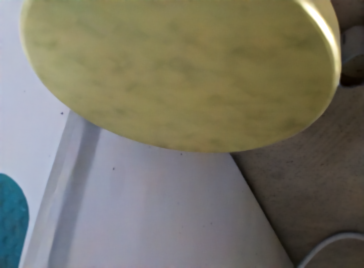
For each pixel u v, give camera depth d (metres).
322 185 0.425
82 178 0.191
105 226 0.205
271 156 0.396
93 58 0.139
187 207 0.285
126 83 0.147
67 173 0.183
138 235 0.230
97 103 0.159
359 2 0.243
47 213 0.171
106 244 0.204
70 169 0.184
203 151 0.175
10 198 0.128
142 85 0.146
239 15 0.115
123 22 0.124
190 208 0.289
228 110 0.150
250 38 0.121
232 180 0.364
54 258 0.172
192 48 0.128
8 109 0.204
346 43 0.242
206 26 0.120
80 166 0.191
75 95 0.157
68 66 0.144
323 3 0.115
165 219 0.258
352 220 0.480
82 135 0.193
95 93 0.154
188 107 0.152
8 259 0.121
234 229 0.364
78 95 0.157
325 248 0.561
